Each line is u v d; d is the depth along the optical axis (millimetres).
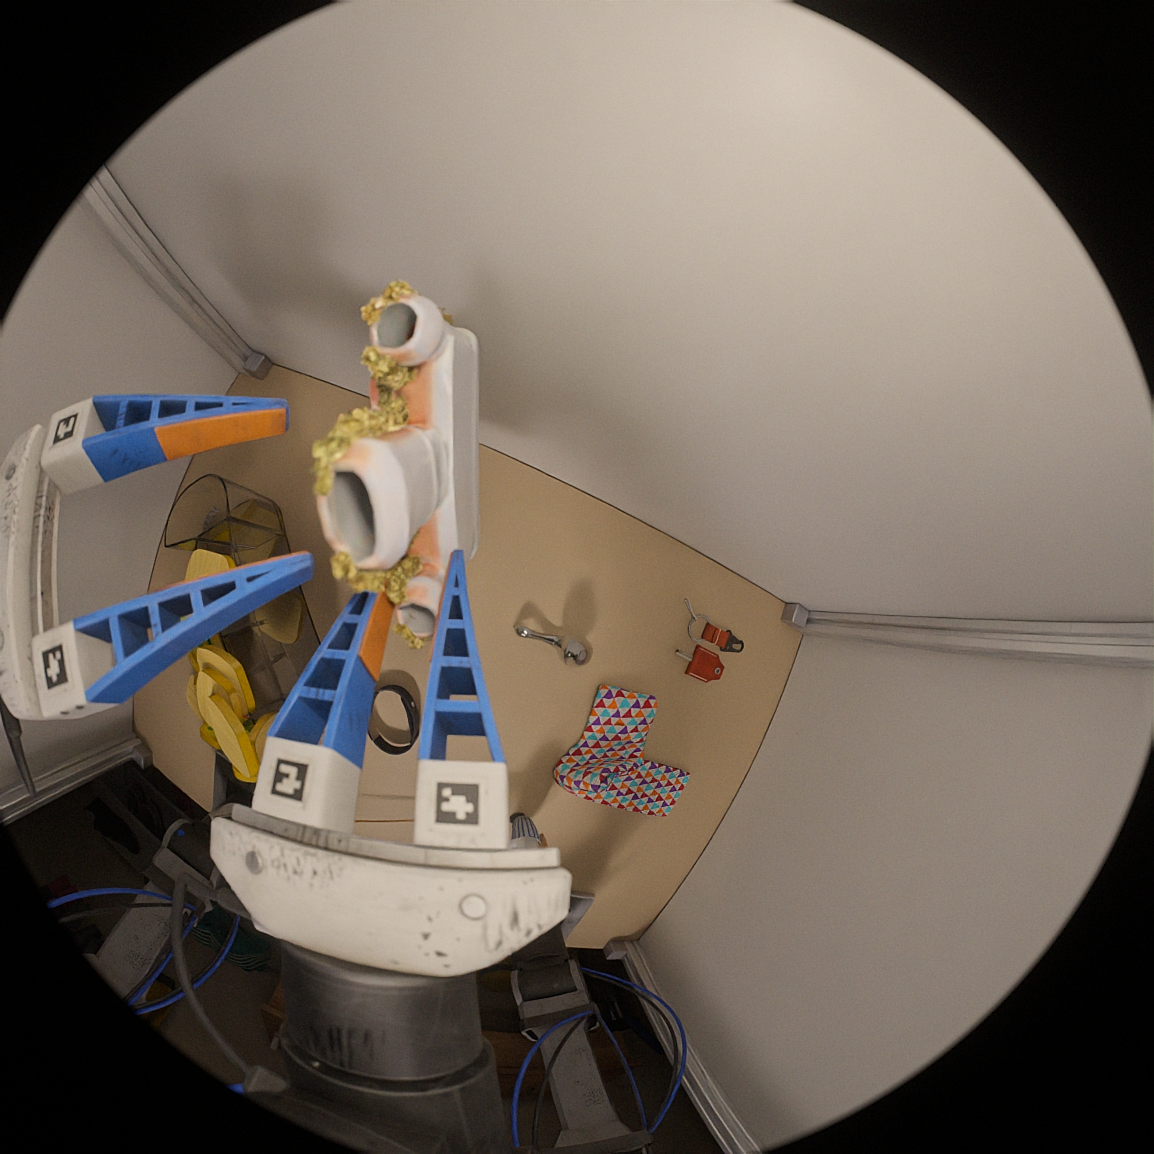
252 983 332
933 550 172
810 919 213
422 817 70
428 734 85
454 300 170
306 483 350
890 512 173
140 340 143
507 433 338
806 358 117
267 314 218
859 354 98
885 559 223
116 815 372
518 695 388
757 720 449
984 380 61
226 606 71
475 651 106
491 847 67
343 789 79
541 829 385
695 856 425
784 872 288
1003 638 161
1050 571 87
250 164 53
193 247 107
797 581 369
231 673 207
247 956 377
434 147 69
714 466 242
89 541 166
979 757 151
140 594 274
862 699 324
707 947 295
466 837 68
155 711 279
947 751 189
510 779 381
